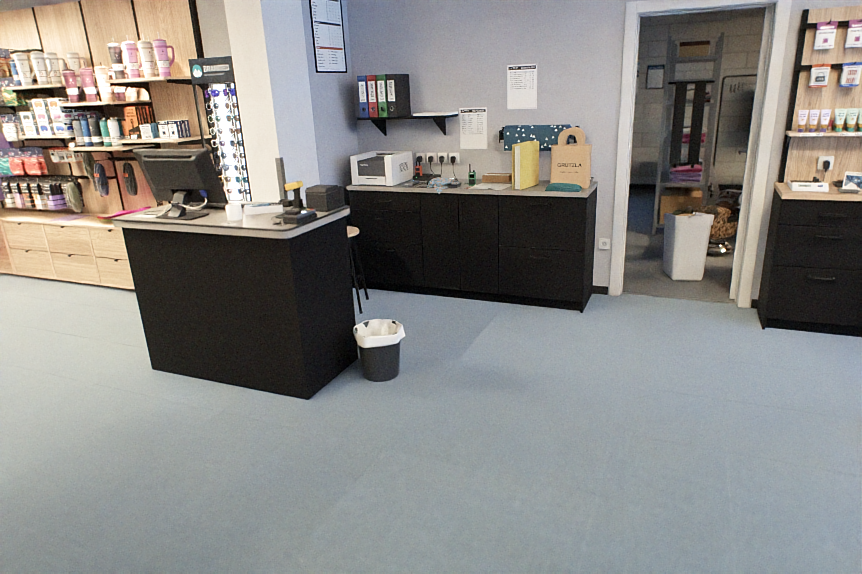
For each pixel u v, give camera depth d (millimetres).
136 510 2475
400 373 3556
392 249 4764
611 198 4450
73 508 2504
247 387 3451
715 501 2374
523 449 2766
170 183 3331
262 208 3345
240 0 3924
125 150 4861
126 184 5131
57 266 5582
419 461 2713
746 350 3647
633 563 2090
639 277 5061
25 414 3282
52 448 2947
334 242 3390
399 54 4755
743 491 2423
